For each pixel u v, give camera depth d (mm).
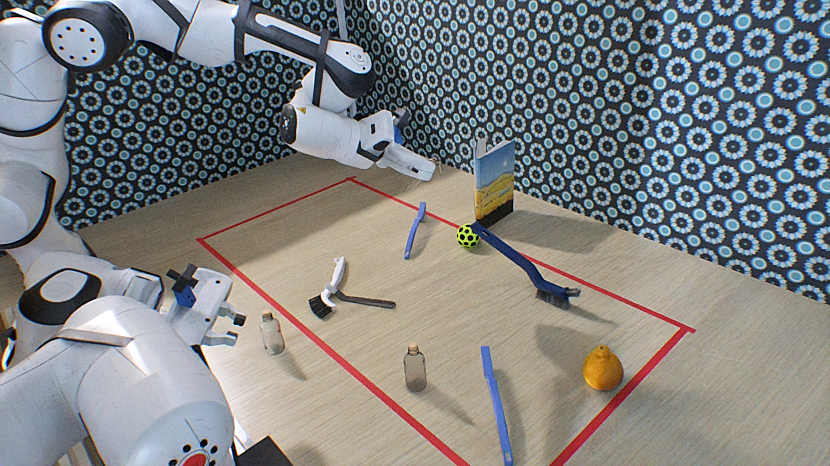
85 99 1542
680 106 1196
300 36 911
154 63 1631
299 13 1887
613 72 1284
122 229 1626
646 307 1155
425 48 1734
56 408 494
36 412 474
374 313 1200
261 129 1937
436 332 1132
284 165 1970
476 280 1280
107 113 1591
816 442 849
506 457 864
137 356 487
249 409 986
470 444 889
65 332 517
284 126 968
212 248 1493
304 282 1322
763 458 832
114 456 438
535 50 1425
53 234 963
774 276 1183
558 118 1452
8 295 1361
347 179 1826
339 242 1474
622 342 1069
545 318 1146
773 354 1014
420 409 959
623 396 953
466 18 1560
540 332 1110
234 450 639
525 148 1578
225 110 1826
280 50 908
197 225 1615
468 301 1214
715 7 1072
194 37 877
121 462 432
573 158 1464
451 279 1291
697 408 920
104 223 1668
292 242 1491
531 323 1136
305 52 910
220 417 467
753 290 1179
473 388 993
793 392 936
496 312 1174
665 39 1167
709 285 1204
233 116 1852
